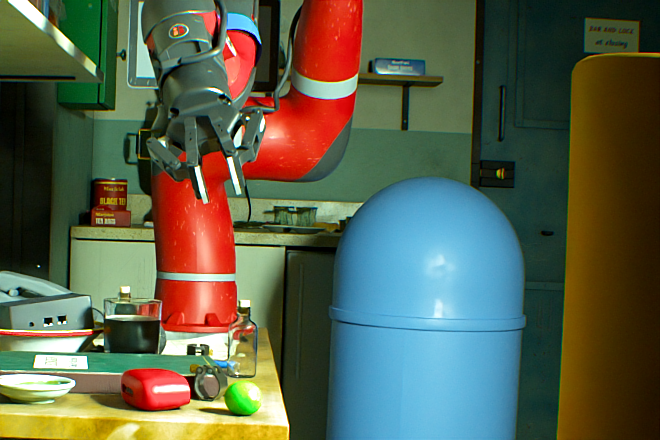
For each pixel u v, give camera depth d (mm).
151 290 3952
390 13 4426
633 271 639
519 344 3032
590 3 4480
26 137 3514
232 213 4502
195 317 2204
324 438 3990
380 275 2942
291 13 4440
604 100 642
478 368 2926
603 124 643
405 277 2910
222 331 2185
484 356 2929
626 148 636
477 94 4489
